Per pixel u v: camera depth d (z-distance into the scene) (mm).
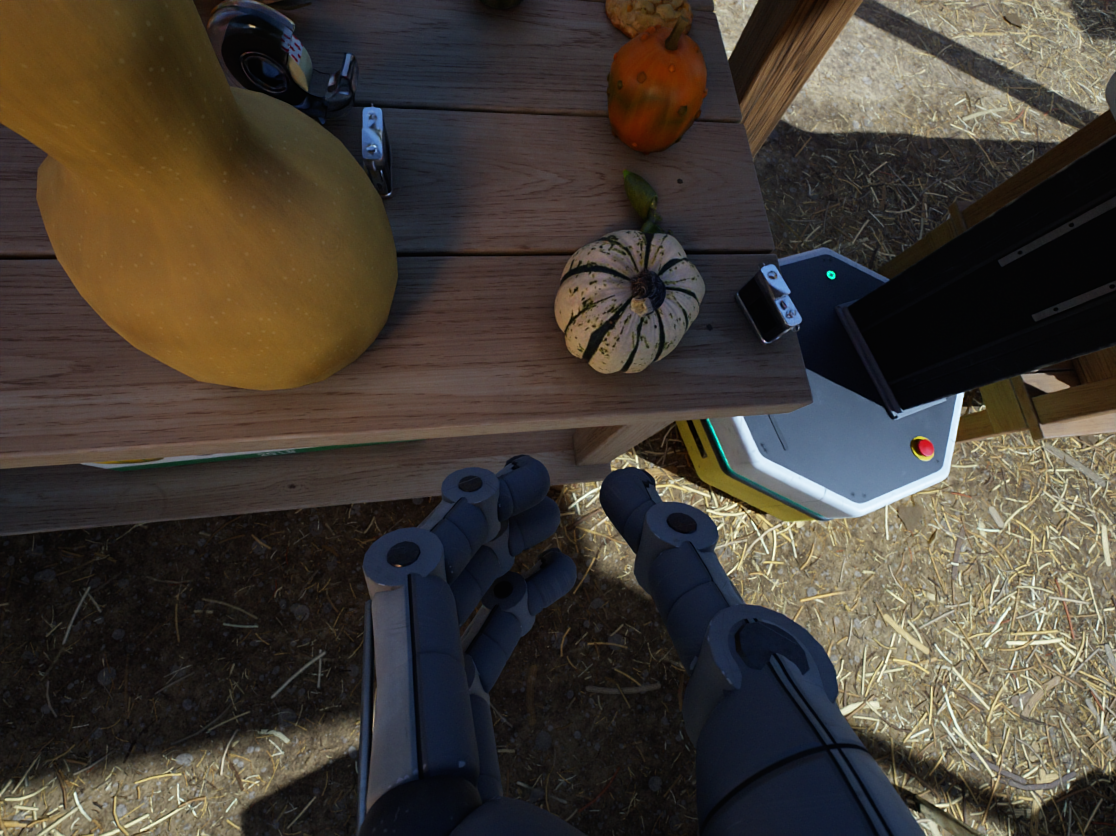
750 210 427
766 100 802
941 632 1077
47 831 765
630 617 986
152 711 826
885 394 912
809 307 949
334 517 953
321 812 823
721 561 1046
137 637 851
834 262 989
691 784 920
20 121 144
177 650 855
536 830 62
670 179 423
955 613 1094
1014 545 1164
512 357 355
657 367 371
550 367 358
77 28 125
